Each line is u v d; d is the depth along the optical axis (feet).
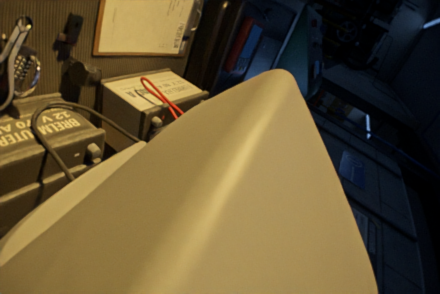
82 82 1.397
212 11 2.512
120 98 1.670
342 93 10.764
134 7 1.571
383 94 12.403
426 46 15.076
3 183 0.945
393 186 4.367
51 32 1.221
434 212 4.489
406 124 9.594
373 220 3.169
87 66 1.404
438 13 15.233
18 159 0.960
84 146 1.272
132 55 1.846
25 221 0.171
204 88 2.945
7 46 1.008
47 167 1.126
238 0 2.251
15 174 0.981
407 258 2.784
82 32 1.385
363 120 23.757
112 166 0.266
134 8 1.577
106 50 1.599
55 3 1.139
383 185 4.227
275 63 4.511
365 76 17.543
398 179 4.751
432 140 7.632
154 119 1.666
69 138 1.187
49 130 1.189
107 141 1.997
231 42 2.636
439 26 13.631
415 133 9.459
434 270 4.188
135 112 1.642
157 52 2.039
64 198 0.212
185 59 2.457
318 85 5.357
